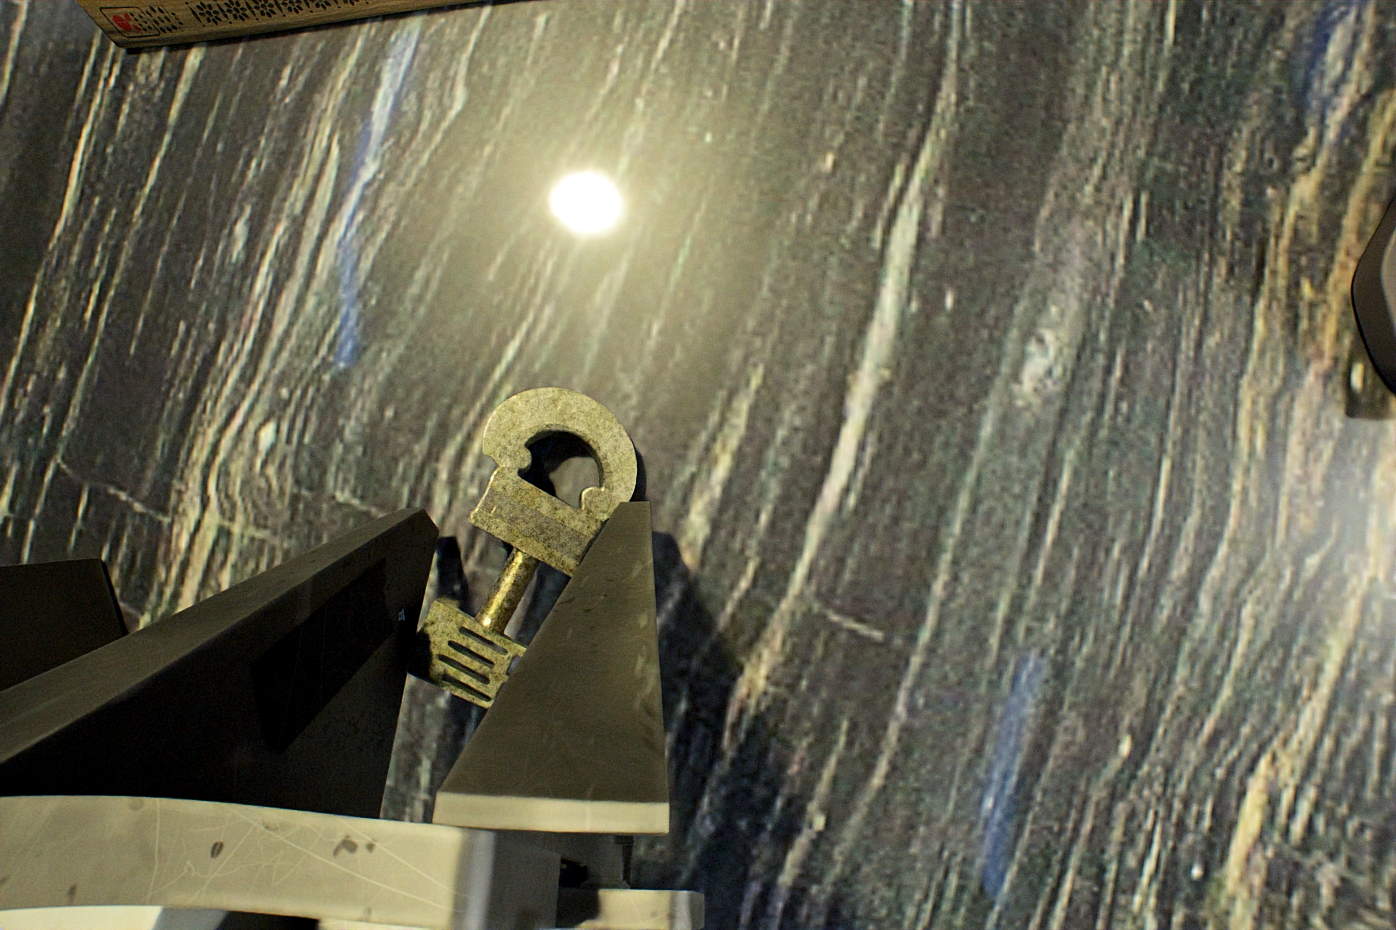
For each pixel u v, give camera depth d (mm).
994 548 148
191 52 174
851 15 158
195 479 165
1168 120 150
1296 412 144
